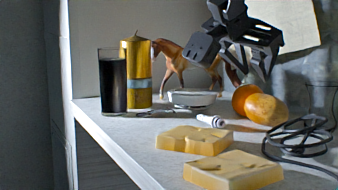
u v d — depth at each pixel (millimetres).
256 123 904
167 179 633
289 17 912
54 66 1436
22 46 1563
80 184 1211
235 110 970
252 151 749
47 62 1573
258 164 621
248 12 1025
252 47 758
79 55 1176
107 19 1189
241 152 672
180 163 696
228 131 783
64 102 1321
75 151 1192
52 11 1381
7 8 1525
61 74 1328
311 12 873
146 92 1062
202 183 602
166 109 1010
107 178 1237
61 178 1453
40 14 1567
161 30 1249
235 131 868
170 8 1248
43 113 1629
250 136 834
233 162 629
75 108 1119
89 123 986
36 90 1606
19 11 1540
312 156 683
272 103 865
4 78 1560
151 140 817
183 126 819
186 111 1035
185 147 745
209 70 1138
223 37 760
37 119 1625
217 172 594
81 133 1188
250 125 909
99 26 1185
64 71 1277
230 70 1144
